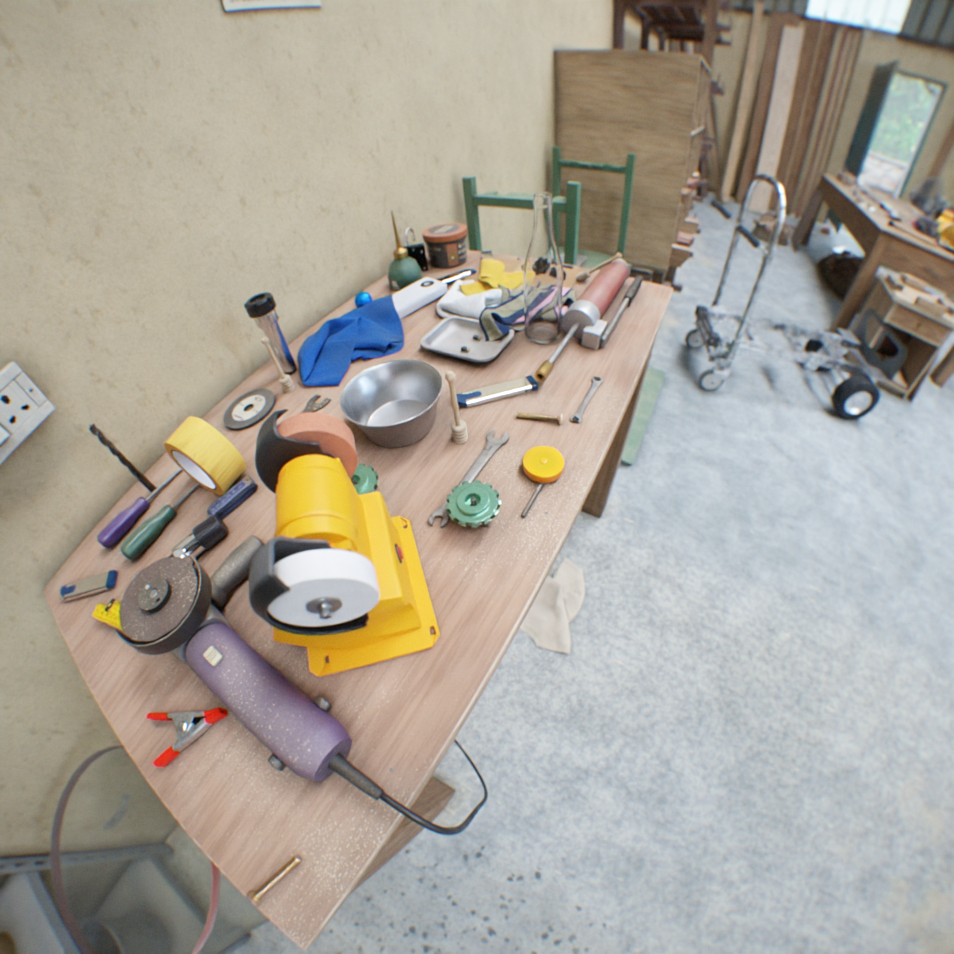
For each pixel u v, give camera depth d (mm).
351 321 706
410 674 356
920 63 1620
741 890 637
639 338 635
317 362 684
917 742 713
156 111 340
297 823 276
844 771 746
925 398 1575
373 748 316
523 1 758
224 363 647
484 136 962
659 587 1206
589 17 1073
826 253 2916
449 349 656
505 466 493
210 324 590
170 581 347
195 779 299
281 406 622
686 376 1807
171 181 417
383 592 314
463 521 415
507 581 403
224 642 334
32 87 205
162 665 374
